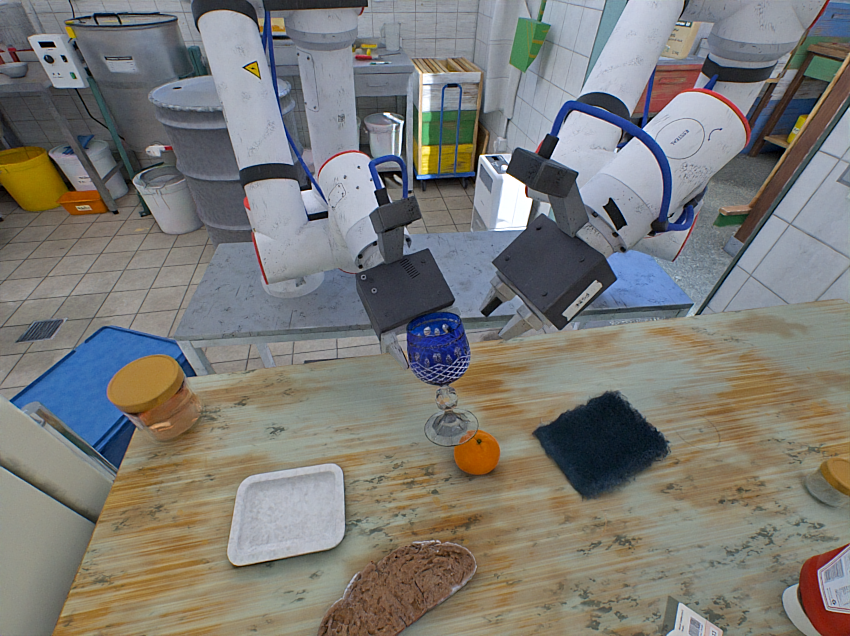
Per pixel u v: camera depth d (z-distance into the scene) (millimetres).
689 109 342
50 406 1177
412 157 2741
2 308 1949
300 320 839
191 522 459
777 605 411
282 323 831
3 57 2423
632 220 357
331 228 551
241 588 412
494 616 399
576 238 379
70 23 1951
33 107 2639
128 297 2024
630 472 512
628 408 569
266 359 1353
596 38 1492
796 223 887
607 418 556
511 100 2272
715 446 542
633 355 662
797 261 893
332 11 560
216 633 385
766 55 558
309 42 584
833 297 833
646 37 514
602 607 406
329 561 432
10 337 1806
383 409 577
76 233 2466
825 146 819
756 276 988
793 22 527
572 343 680
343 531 442
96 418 1149
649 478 507
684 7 553
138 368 503
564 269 373
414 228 2566
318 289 916
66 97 2633
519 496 487
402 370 631
